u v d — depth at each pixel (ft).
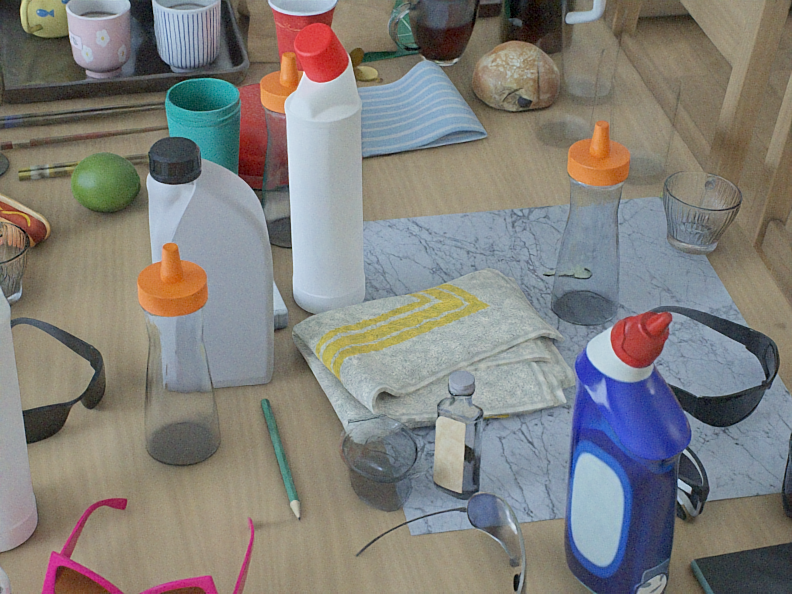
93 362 5.116
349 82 5.040
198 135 5.635
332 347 5.061
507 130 6.431
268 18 6.954
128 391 5.091
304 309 5.442
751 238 6.659
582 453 4.235
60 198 5.971
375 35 6.912
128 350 5.257
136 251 5.708
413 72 6.620
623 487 4.168
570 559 4.449
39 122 6.373
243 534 4.595
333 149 5.084
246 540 4.576
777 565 4.493
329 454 4.874
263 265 4.882
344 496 4.728
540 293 5.549
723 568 4.480
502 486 4.772
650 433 4.071
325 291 5.370
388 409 4.923
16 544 4.523
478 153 6.286
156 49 6.871
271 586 4.437
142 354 5.242
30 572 4.461
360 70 6.761
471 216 5.924
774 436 4.976
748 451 4.918
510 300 5.330
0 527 4.469
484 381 5.050
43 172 6.060
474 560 4.531
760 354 5.240
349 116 5.049
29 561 4.494
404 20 7.163
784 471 4.849
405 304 5.300
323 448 4.895
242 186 4.877
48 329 5.183
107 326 5.357
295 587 4.436
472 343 5.144
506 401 5.007
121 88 6.555
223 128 5.646
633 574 4.295
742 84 6.602
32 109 6.489
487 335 5.175
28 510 4.526
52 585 4.246
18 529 4.504
